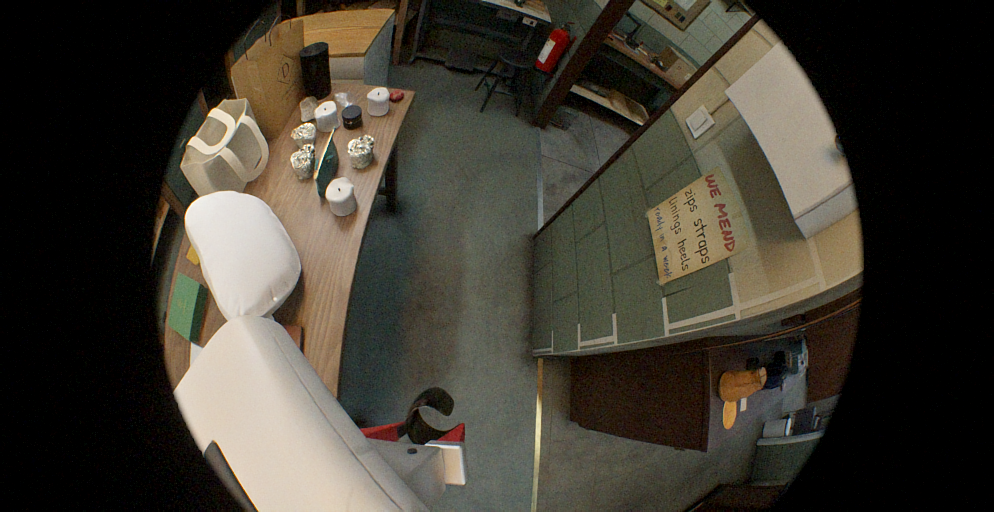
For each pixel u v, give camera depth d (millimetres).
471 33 2001
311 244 558
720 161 536
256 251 382
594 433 1419
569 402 1437
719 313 516
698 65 1916
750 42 337
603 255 1011
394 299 1305
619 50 1601
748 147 446
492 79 2156
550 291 1385
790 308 380
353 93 734
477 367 1339
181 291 325
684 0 1238
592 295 1041
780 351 900
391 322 1264
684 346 829
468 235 1561
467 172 1703
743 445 1883
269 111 488
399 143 1603
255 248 381
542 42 2082
